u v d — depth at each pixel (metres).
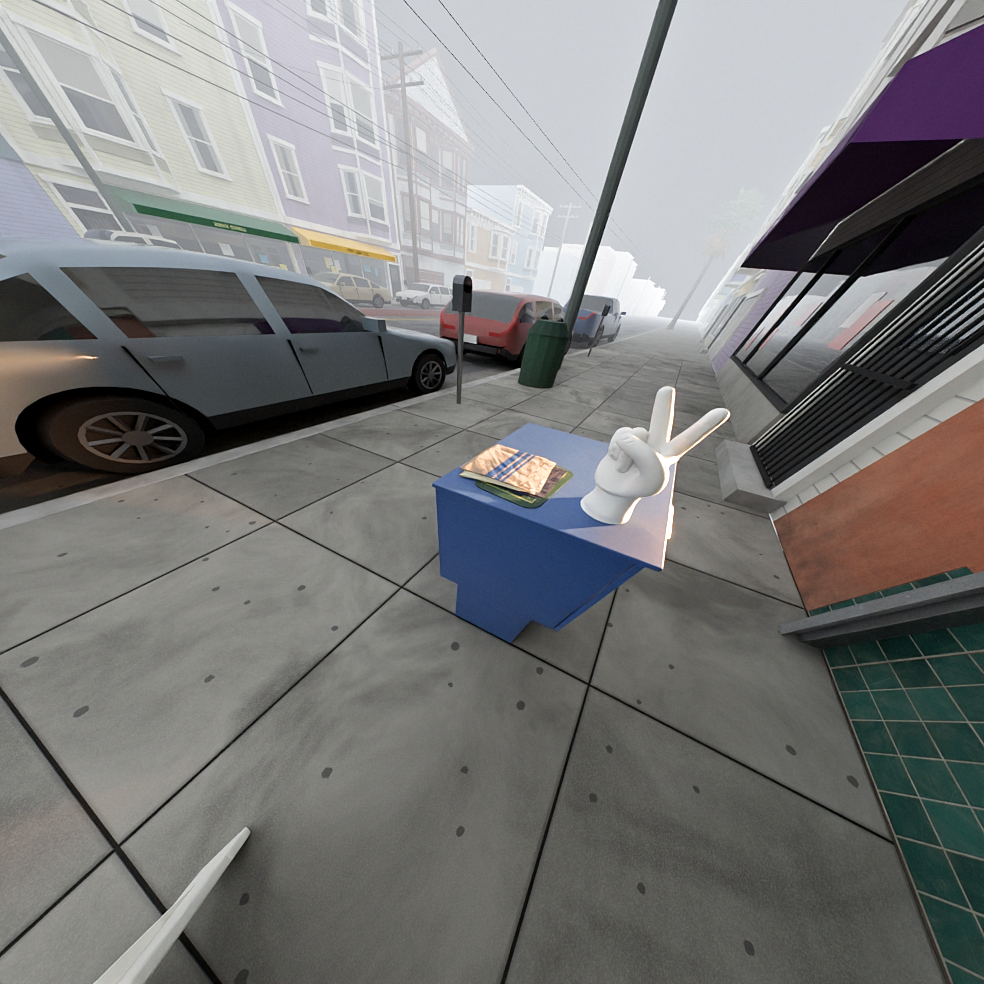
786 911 0.661
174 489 1.619
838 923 0.655
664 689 1.025
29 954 0.533
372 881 0.636
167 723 0.814
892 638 1.025
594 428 3.134
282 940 0.570
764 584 1.496
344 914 0.600
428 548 1.456
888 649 1.018
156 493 1.578
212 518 1.470
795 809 0.804
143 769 0.737
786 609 1.377
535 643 1.113
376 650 1.032
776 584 1.505
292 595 1.171
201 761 0.760
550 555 0.489
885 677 0.982
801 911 0.663
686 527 1.831
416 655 1.032
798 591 1.548
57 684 0.859
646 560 0.385
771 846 0.742
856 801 0.831
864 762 0.913
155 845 0.645
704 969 0.592
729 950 0.612
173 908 0.506
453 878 0.651
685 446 0.319
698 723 0.950
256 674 0.933
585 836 0.723
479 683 0.979
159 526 1.391
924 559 1.072
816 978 0.596
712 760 0.874
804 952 0.620
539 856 0.692
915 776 0.804
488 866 0.669
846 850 0.750
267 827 0.682
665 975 0.582
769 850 0.736
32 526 1.314
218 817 0.687
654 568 0.380
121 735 0.784
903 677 0.942
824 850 0.746
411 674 0.980
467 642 1.089
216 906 0.592
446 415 2.990
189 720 0.824
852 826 0.788
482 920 0.611
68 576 1.137
